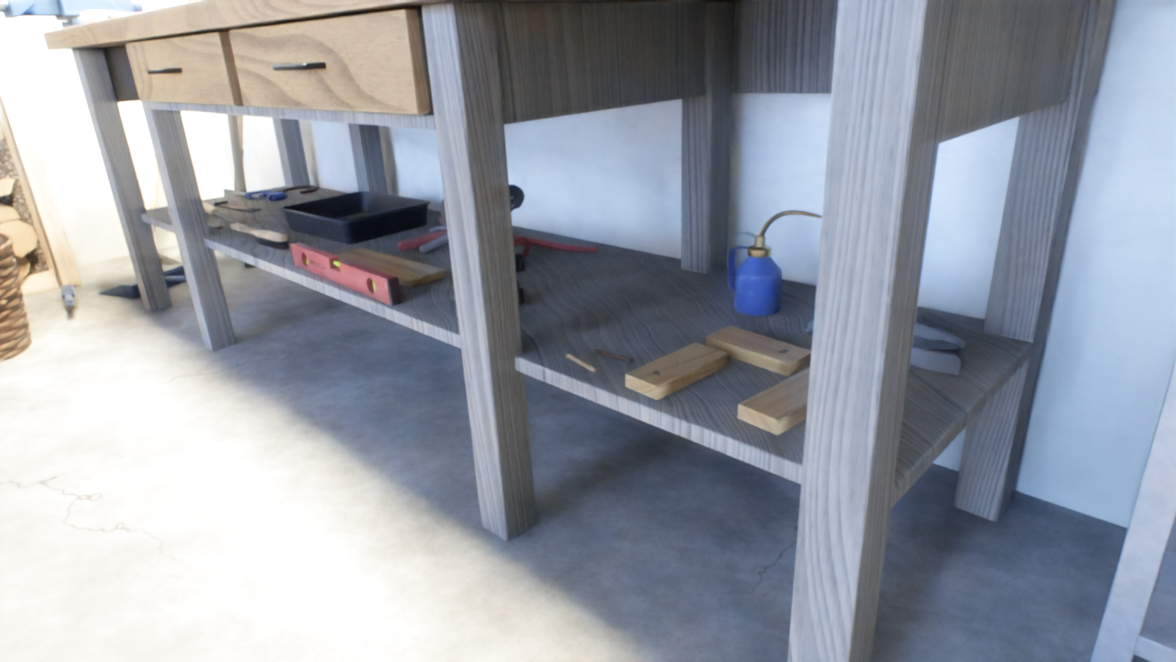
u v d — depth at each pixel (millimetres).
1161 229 1029
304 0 1060
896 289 628
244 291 2607
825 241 651
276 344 2109
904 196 594
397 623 1056
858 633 779
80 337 2245
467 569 1157
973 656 950
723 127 1388
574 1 1067
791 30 1268
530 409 1655
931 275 1272
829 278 659
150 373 1956
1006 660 941
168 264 2968
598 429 1554
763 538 1192
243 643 1034
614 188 1735
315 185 2826
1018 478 1271
